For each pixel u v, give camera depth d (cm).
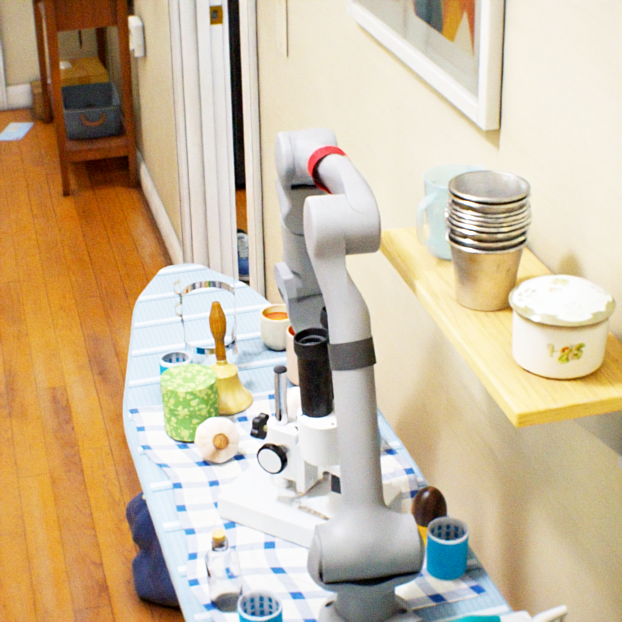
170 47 380.3
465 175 133.3
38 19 554.5
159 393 192.2
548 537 152.4
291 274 172.6
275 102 264.5
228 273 408.5
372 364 138.1
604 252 128.8
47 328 401.3
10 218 480.2
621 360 123.7
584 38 126.4
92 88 525.0
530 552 158.7
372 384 138.5
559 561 150.0
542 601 156.6
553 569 152.0
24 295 422.2
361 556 137.6
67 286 427.5
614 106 122.4
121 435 345.9
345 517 139.0
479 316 132.5
